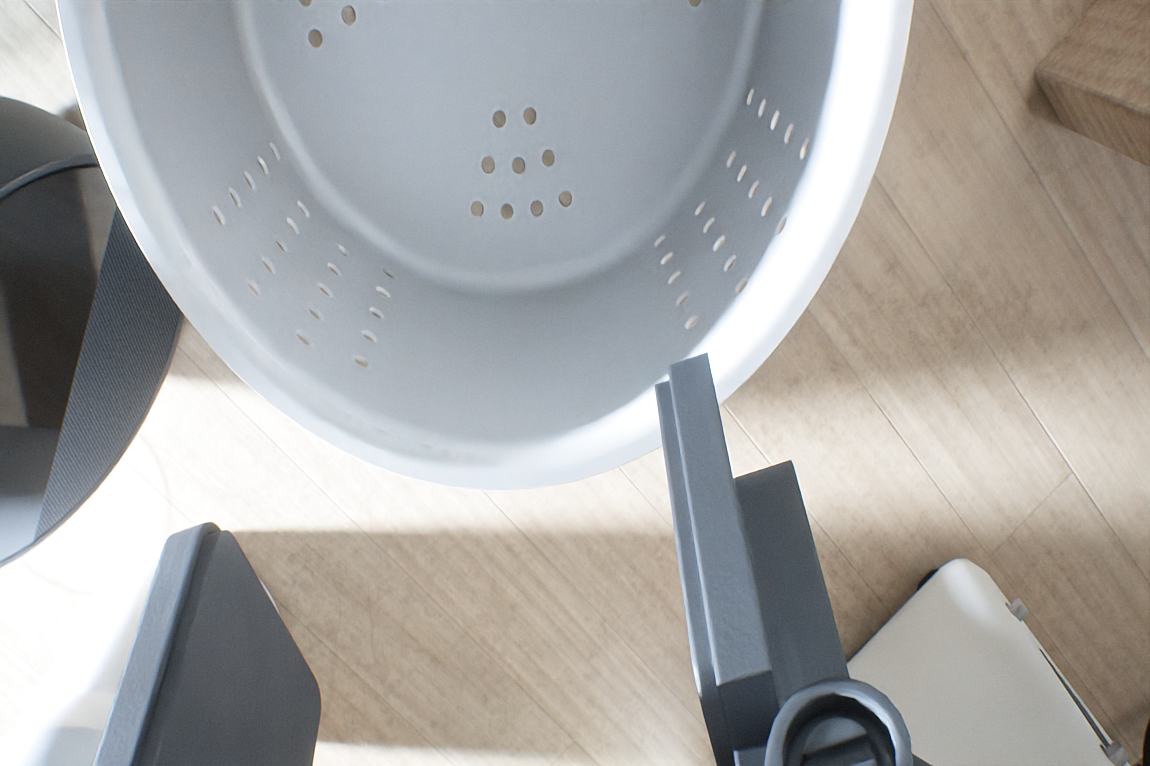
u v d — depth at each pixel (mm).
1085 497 390
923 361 366
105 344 299
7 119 261
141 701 106
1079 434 381
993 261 355
